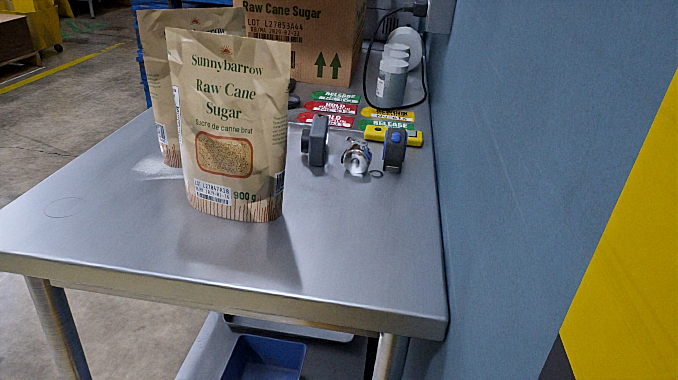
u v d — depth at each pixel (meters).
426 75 1.323
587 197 0.214
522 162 0.321
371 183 0.744
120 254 0.549
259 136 0.570
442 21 0.874
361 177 0.760
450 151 0.674
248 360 1.128
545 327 0.243
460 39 0.728
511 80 0.381
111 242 0.567
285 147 0.588
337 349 1.192
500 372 0.308
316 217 0.648
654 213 0.159
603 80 0.214
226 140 0.577
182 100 0.580
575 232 0.222
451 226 0.578
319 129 0.770
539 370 0.243
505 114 0.385
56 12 3.831
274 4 1.088
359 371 1.138
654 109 0.170
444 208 0.658
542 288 0.254
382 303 0.510
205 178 0.606
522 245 0.297
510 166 0.350
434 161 0.838
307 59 1.144
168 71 0.673
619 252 0.178
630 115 0.186
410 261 0.578
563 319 0.223
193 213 0.634
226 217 0.628
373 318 0.509
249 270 0.541
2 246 0.546
